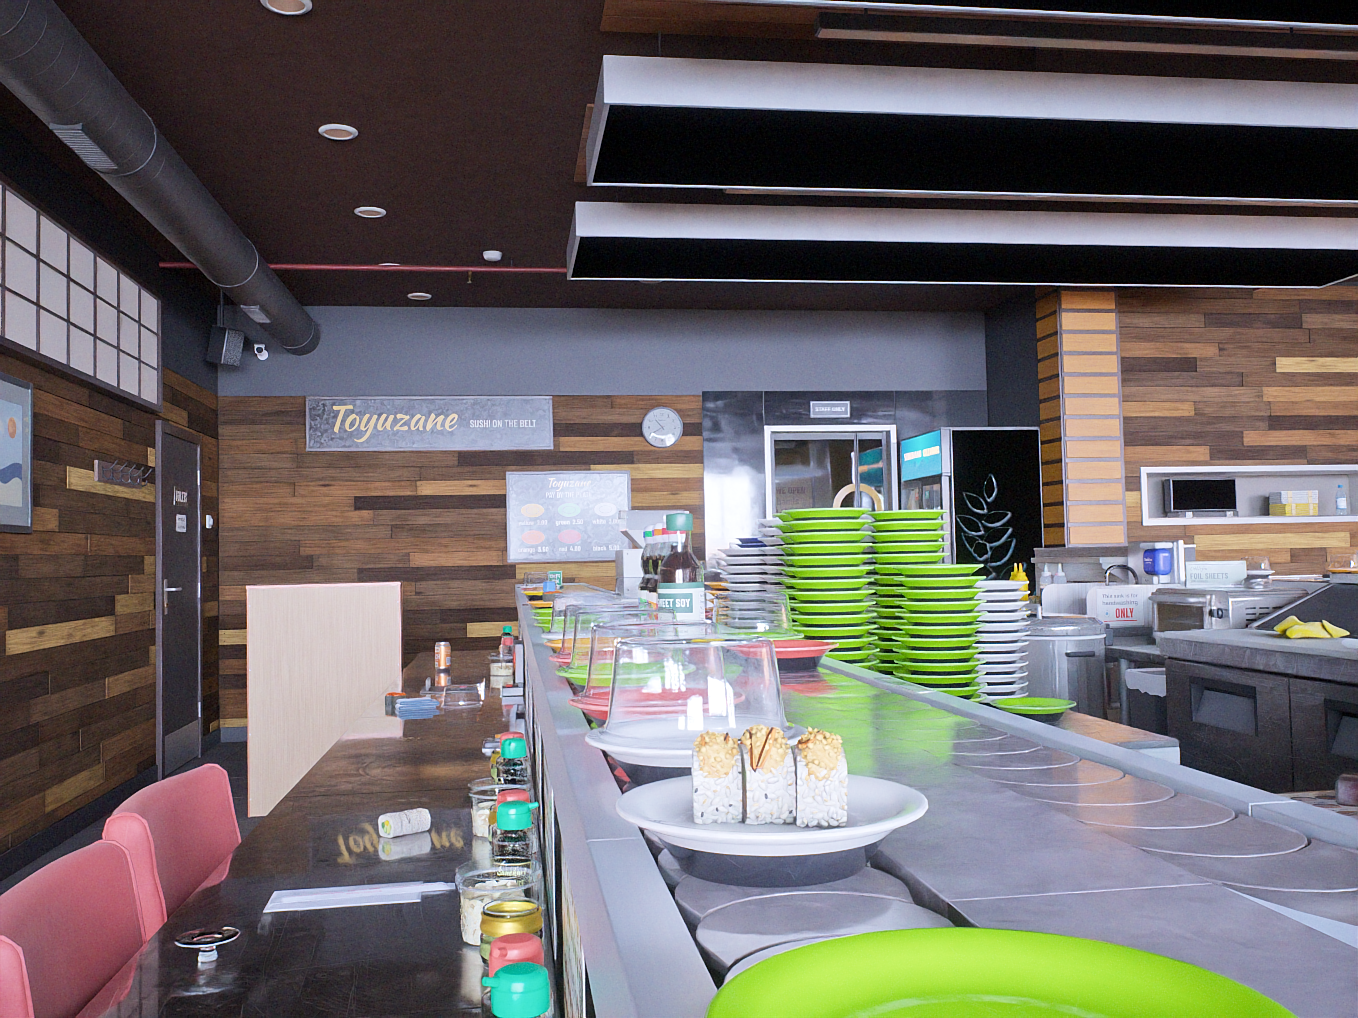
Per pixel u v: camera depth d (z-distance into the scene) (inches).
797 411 343.71
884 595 84.93
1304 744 122.26
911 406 348.67
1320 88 168.62
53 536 203.78
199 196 198.12
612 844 23.51
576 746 35.86
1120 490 306.67
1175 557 197.64
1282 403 318.69
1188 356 315.56
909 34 147.13
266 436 322.53
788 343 344.74
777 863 20.45
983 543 310.57
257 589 223.90
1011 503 312.19
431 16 154.19
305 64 168.16
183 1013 49.46
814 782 21.61
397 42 161.69
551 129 195.71
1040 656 175.41
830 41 164.34
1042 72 162.71
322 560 323.09
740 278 254.54
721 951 17.50
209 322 313.25
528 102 183.93
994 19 157.21
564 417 334.17
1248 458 316.71
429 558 327.12
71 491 212.60
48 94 142.99
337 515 324.04
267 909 64.03
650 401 337.94
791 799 21.95
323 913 63.18
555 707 45.37
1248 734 131.68
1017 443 313.22
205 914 63.46
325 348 325.65
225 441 320.98
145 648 254.07
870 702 46.05
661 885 20.51
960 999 13.40
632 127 163.68
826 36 147.19
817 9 153.21
